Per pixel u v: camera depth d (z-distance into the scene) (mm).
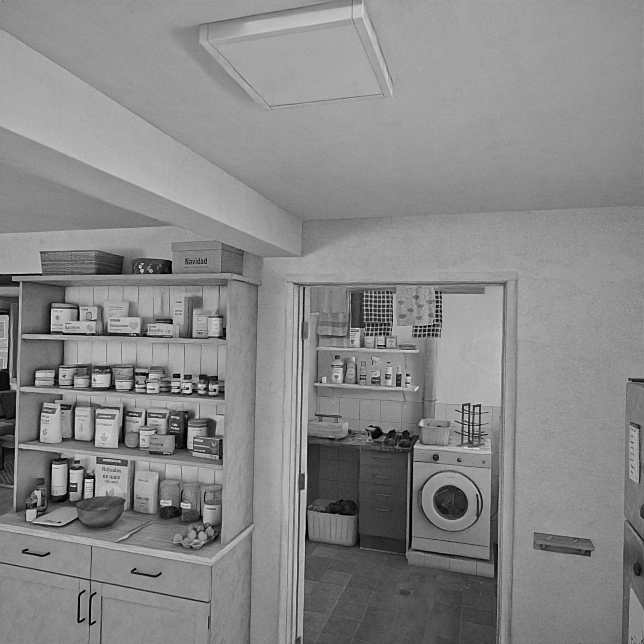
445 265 2353
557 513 2200
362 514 4413
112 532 2423
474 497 4027
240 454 2444
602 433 2156
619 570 2129
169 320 2636
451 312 4794
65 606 2403
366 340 4858
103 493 2752
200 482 2670
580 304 2188
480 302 4721
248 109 1287
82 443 2696
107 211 2455
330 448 5108
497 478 4652
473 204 2172
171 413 2627
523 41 964
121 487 2726
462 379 4755
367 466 4407
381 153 1581
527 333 2247
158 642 2257
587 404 2174
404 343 4721
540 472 2223
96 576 2347
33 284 2733
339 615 3415
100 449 2572
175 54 1037
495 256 2291
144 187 1367
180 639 2226
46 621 2433
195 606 2199
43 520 2506
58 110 1087
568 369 2198
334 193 2048
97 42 999
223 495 2314
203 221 1766
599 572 2150
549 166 1667
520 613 2236
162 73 1115
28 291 2704
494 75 1092
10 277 3068
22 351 2675
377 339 4841
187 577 2212
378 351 4721
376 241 2447
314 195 2085
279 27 886
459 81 1121
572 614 2177
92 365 2877
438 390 4816
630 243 2138
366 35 896
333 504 4778
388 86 1081
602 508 2151
